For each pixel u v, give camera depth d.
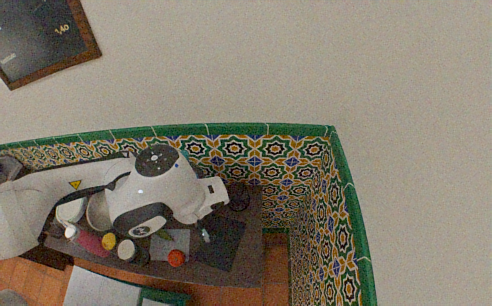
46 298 1.075
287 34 0.400
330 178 0.644
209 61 0.469
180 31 0.398
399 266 0.268
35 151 0.774
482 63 0.114
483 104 0.124
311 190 0.876
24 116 0.577
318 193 0.772
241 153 0.752
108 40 0.394
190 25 0.387
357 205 0.445
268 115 0.612
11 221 0.152
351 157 0.505
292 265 1.187
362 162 0.443
